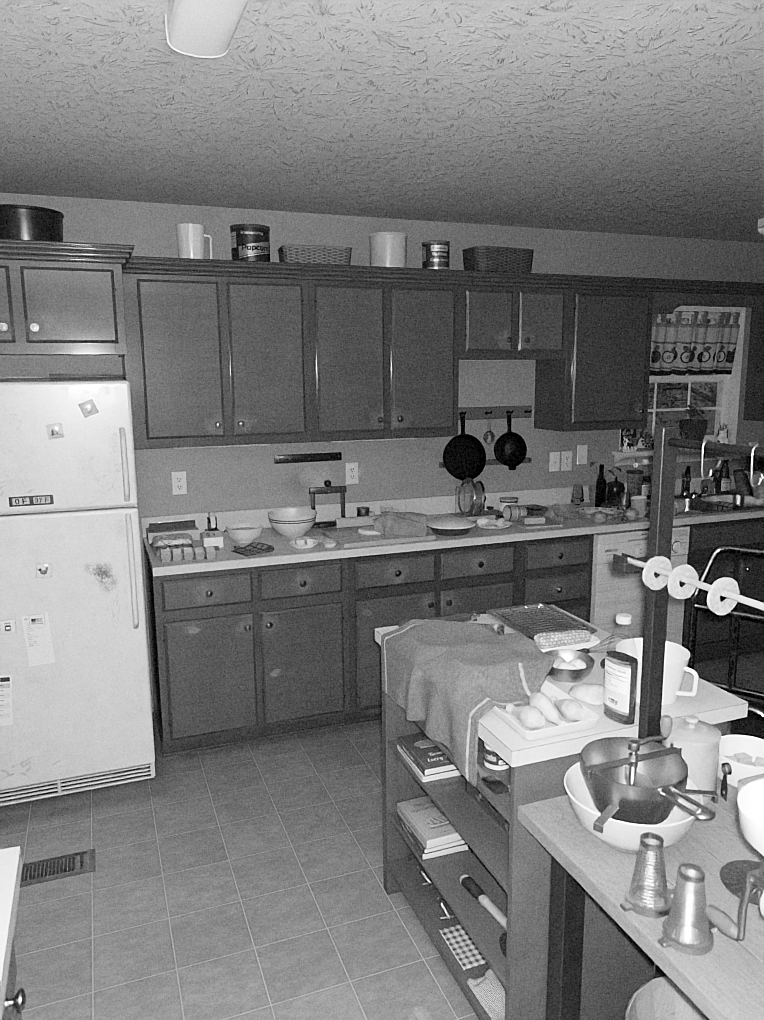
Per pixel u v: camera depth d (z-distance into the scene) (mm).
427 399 3854
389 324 3738
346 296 3619
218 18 1538
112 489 2924
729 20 1735
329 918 2440
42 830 2922
